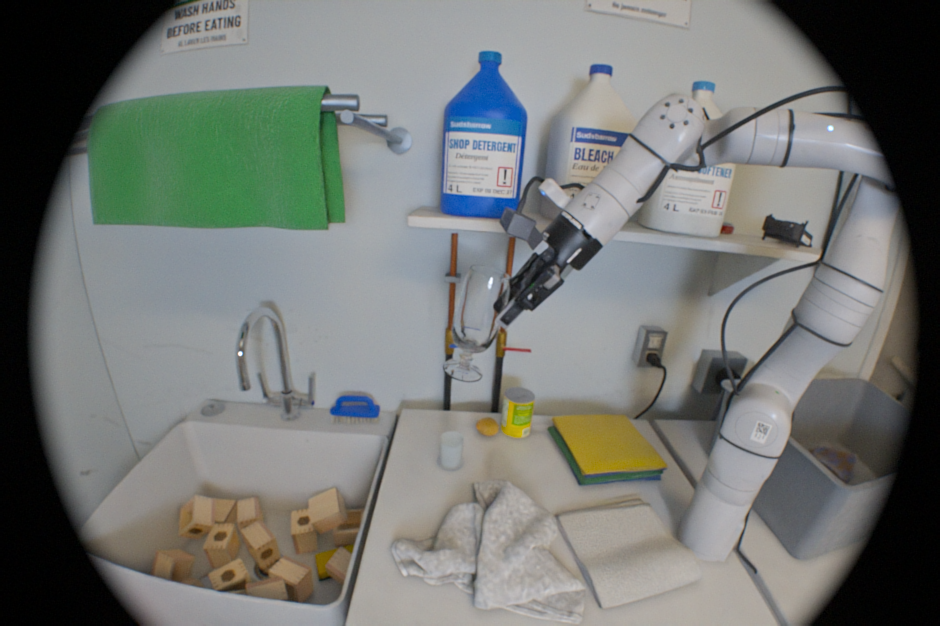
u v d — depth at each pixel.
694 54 0.797
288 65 0.799
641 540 0.661
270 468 1.074
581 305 1.033
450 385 1.075
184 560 0.853
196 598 0.600
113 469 1.104
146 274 0.977
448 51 0.799
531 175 0.904
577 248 0.490
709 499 0.609
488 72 0.659
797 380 0.539
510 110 0.639
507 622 0.533
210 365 1.087
